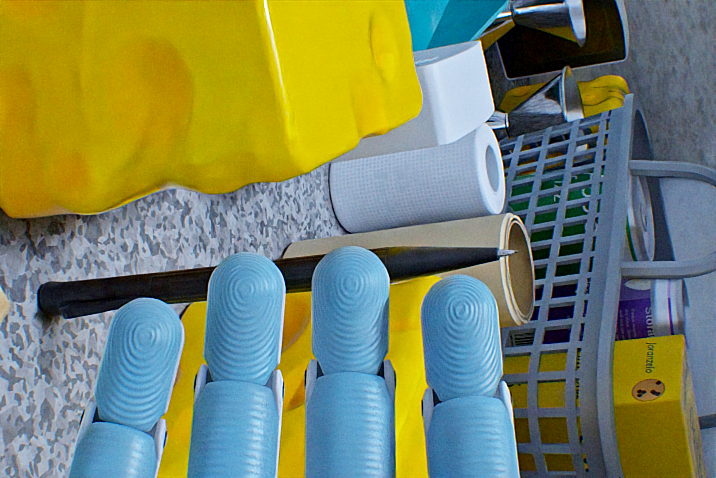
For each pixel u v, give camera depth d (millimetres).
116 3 263
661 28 886
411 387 312
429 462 183
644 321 641
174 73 263
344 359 190
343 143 281
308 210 493
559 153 699
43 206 288
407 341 326
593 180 553
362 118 299
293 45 260
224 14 253
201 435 178
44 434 307
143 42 263
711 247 861
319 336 192
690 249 869
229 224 425
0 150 287
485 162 497
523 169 594
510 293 417
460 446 179
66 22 270
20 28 275
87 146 276
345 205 514
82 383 327
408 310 339
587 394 435
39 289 314
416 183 499
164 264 379
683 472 479
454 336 185
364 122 300
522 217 558
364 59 303
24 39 276
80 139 276
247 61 254
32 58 276
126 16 263
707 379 734
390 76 323
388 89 317
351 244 450
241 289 182
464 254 263
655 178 655
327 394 188
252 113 256
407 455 298
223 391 180
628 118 581
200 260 402
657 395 461
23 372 302
